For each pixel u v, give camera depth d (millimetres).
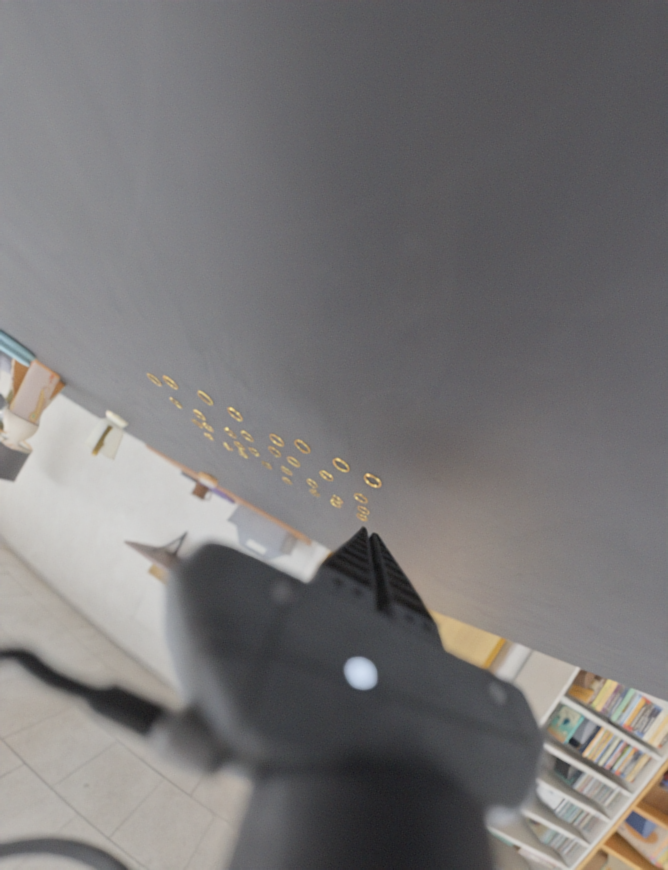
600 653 207
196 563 52
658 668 153
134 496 1553
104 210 67
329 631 53
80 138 55
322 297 64
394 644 60
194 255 67
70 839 53
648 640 129
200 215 55
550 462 73
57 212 77
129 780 897
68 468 1626
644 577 88
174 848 766
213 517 1485
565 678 996
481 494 113
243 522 1134
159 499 1529
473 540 165
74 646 1338
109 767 895
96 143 54
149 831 773
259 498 621
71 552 1630
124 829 734
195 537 1502
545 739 60
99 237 77
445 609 612
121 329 137
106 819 729
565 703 1057
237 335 98
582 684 1027
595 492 71
